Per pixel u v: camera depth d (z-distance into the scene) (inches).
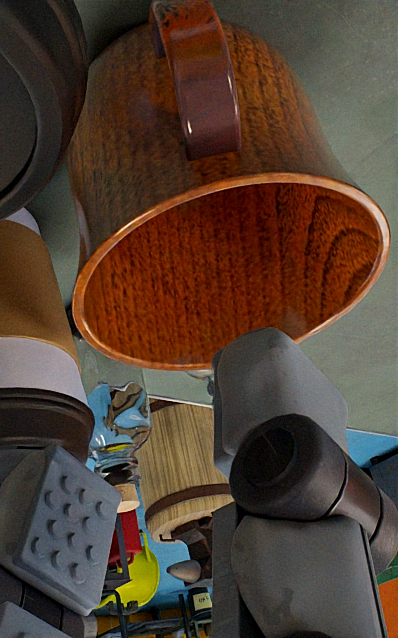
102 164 6.85
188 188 5.79
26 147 4.26
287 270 8.70
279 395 3.26
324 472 2.76
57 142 4.17
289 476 2.77
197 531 89.82
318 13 8.78
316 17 8.82
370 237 7.24
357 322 17.18
